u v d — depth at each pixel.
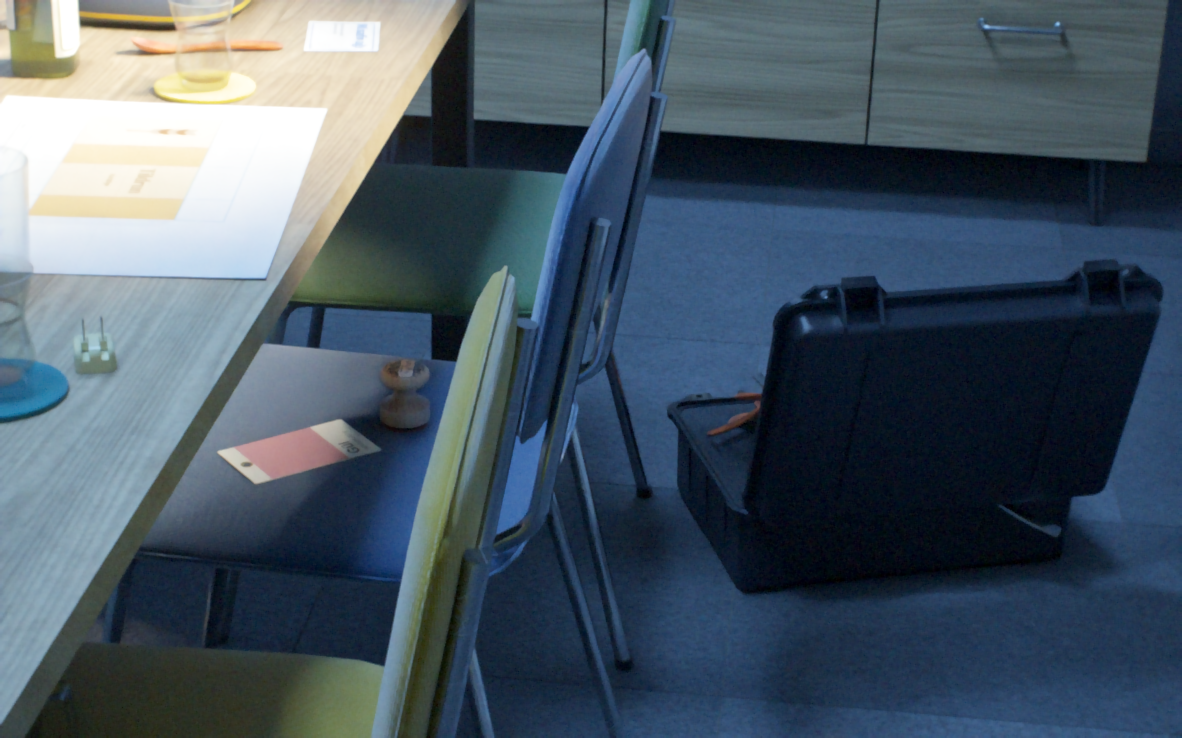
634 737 2.499
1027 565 2.879
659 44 2.357
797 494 2.634
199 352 1.605
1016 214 4.045
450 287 2.471
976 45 3.833
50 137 2.011
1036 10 3.797
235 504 1.993
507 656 2.643
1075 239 3.941
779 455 2.589
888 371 2.541
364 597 2.756
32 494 1.404
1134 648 2.703
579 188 1.782
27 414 1.499
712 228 3.934
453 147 2.970
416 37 2.335
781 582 2.786
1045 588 2.827
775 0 3.838
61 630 1.263
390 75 2.213
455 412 1.380
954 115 3.887
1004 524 2.831
